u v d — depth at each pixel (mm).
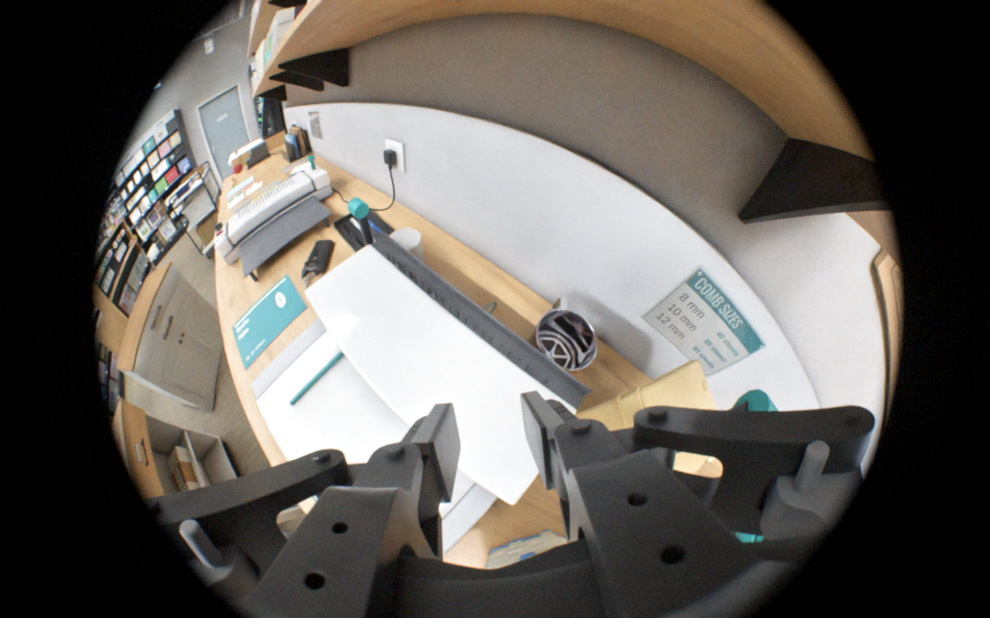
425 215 568
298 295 383
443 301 305
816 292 100
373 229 523
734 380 269
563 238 368
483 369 269
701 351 301
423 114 345
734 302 219
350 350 248
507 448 222
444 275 483
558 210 339
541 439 52
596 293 395
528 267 465
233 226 337
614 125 211
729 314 233
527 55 192
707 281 238
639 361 421
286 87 574
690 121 144
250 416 225
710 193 183
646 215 253
